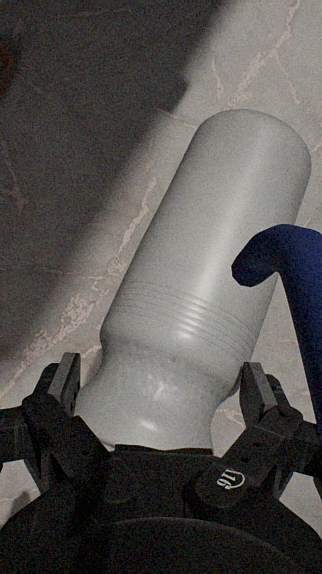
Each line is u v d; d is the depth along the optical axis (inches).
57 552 3.52
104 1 21.18
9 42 21.07
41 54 21.08
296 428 6.45
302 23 21.30
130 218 20.98
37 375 20.77
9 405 20.72
